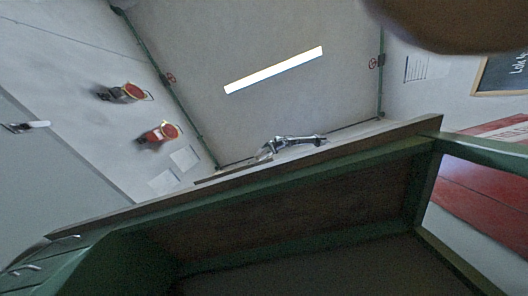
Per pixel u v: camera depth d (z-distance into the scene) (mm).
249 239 672
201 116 2046
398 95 1600
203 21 1540
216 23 1550
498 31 72
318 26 1574
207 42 1630
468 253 496
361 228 618
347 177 494
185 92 1887
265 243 691
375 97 1951
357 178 497
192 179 1715
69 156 812
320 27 1579
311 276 592
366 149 434
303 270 622
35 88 768
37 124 711
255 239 673
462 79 1040
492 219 474
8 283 436
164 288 647
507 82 843
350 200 551
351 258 602
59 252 510
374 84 1871
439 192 626
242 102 1959
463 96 1063
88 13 1142
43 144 738
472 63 966
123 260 542
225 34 1597
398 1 68
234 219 598
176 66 1741
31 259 539
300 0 1470
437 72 1174
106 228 561
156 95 1568
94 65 1072
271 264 693
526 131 494
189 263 763
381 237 579
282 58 1716
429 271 489
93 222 595
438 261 504
